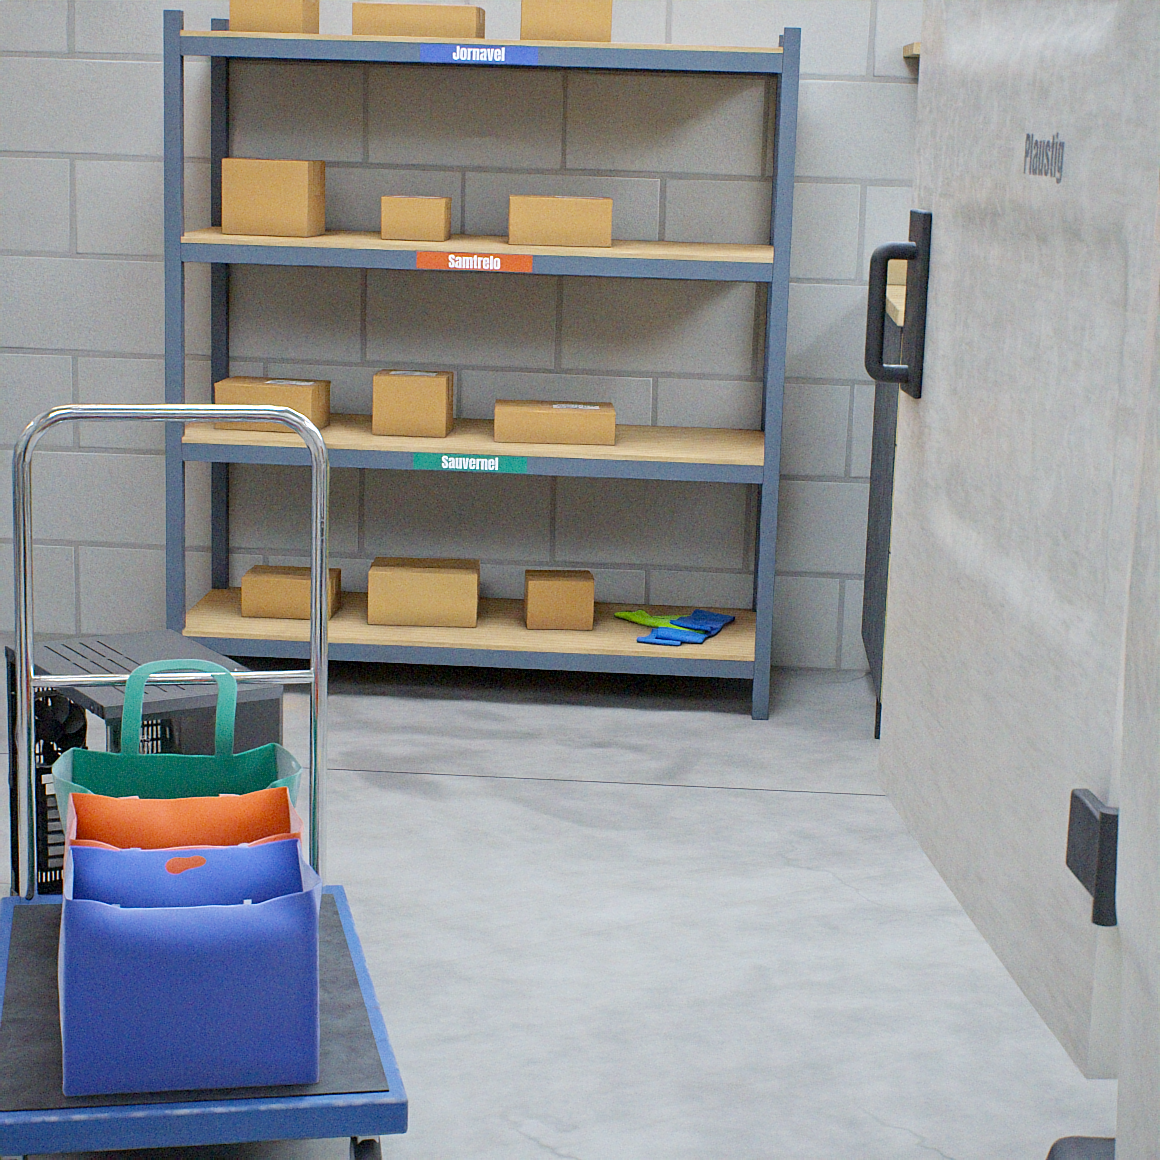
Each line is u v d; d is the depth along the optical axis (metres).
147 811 2.948
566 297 5.253
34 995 2.859
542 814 4.220
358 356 5.311
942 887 3.886
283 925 2.580
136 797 2.963
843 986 3.429
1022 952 1.847
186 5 5.179
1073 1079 3.120
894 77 5.111
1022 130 1.880
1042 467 1.830
